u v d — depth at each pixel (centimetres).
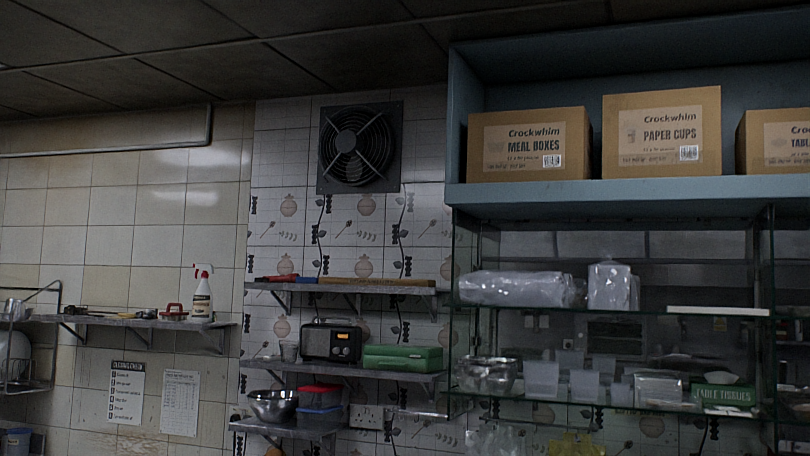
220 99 323.7
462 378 229.8
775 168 207.8
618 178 223.0
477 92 269.1
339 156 301.3
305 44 249.0
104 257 343.4
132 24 235.8
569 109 228.9
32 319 321.3
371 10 218.3
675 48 233.7
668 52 237.6
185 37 246.5
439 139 285.5
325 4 214.3
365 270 290.8
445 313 276.0
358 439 283.2
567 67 256.0
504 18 220.2
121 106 342.0
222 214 320.6
